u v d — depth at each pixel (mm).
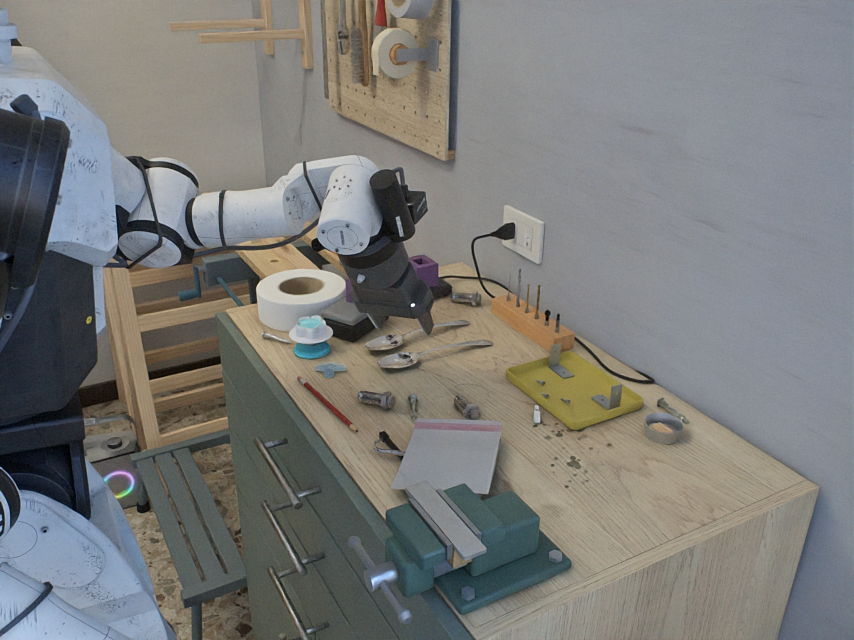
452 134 1598
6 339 624
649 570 856
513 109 1399
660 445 1053
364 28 1730
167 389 2582
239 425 1426
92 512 917
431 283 1463
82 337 707
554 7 1247
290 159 2492
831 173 893
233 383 1398
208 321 2865
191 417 2697
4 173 465
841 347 927
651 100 1108
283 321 1335
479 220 1575
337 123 2104
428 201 1746
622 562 855
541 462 1016
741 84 973
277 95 2476
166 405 2472
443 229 1713
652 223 1156
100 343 2700
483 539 777
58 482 788
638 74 1120
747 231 1010
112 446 2213
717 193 1040
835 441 960
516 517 826
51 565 781
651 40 1086
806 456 1002
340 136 2104
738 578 964
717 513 929
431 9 1521
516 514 830
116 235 669
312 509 1110
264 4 2351
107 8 2319
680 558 878
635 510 933
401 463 982
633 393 1146
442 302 1458
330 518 1041
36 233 481
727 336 1075
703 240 1078
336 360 1255
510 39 1364
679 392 1179
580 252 1316
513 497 855
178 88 2502
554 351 1281
